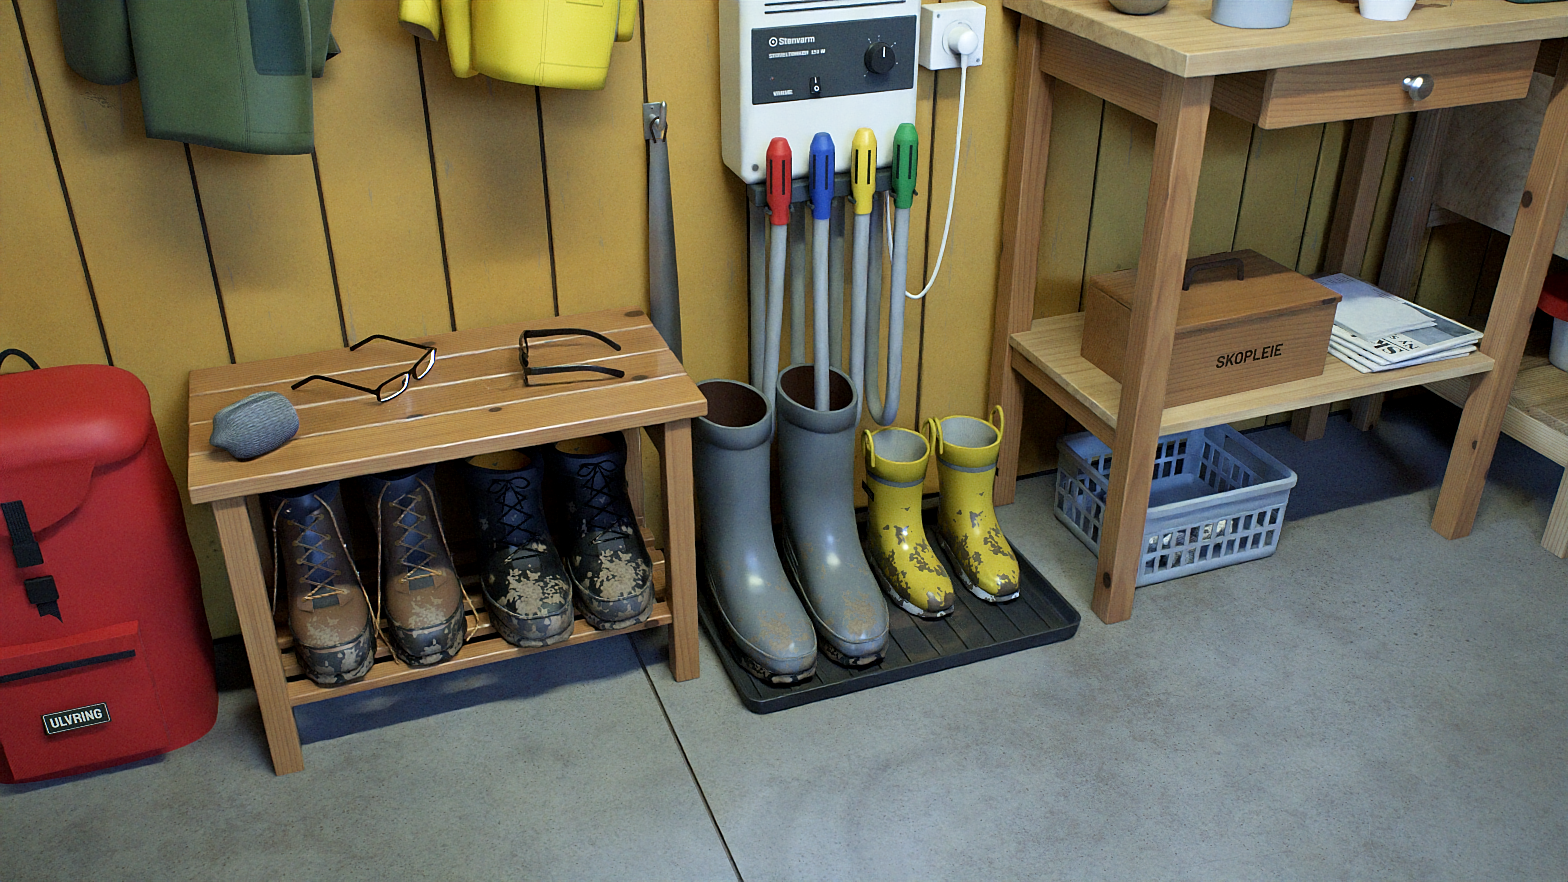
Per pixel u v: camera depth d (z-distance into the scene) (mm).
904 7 1811
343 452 1608
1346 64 1722
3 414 1575
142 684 1716
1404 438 2547
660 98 1872
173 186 1705
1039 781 1757
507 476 1842
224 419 1567
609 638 2024
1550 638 2014
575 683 1933
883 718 1865
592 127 1857
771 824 1693
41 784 1760
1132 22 1750
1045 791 1741
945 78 2009
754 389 1969
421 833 1682
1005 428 2268
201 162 1703
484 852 1654
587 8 1591
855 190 1863
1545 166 1950
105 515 1632
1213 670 1953
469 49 1650
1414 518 2304
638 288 1992
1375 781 1754
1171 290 1791
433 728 1851
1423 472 2438
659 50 1841
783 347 2126
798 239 1963
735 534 1954
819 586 1979
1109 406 1963
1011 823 1693
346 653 1724
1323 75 1718
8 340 1721
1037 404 2357
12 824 1699
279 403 1602
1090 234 2233
